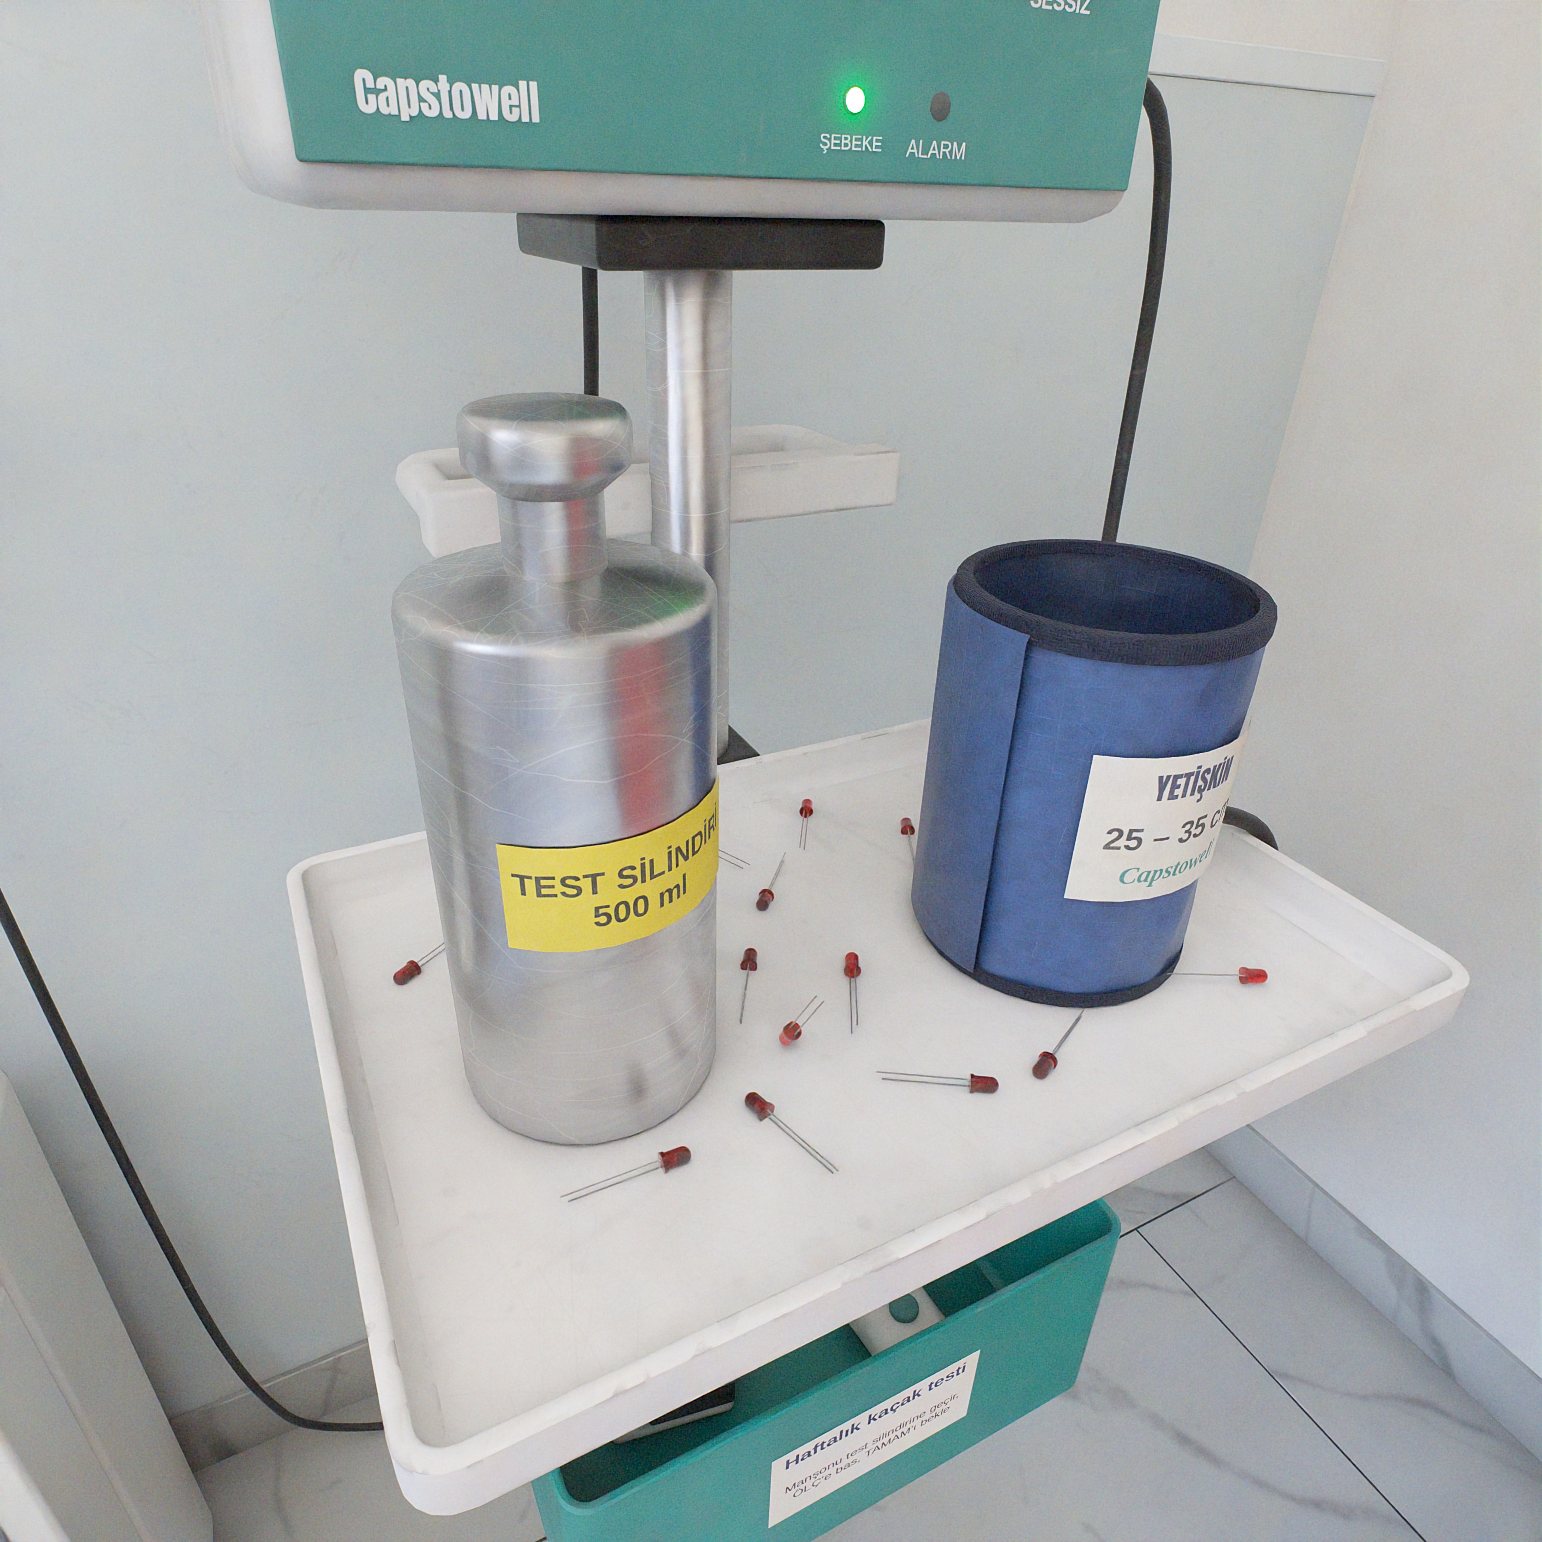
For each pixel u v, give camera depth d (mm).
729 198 291
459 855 242
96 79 494
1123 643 274
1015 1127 292
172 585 607
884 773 470
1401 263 873
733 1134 288
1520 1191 945
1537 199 777
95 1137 745
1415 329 874
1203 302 870
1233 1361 1051
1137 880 310
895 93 294
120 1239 793
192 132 519
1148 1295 1112
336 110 237
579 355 655
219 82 271
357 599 659
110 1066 725
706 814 257
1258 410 958
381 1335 218
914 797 452
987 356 795
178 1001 727
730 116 276
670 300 351
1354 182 890
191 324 554
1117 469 462
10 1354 537
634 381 678
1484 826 907
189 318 553
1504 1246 969
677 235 305
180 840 676
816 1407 391
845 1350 520
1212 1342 1068
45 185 502
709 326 357
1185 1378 1034
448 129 248
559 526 223
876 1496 454
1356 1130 1090
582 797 228
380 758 715
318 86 233
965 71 300
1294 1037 327
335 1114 269
